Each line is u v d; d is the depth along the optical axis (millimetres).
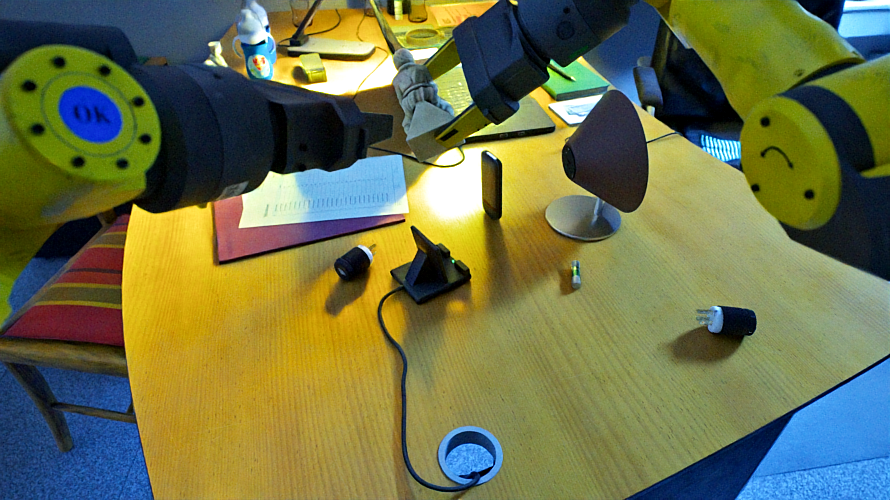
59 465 1418
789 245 894
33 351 1130
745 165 336
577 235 914
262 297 823
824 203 281
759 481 1352
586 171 846
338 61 1558
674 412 657
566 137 1189
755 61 353
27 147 226
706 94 1719
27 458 1435
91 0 1894
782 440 1436
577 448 624
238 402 680
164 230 956
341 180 1058
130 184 284
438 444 631
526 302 804
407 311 795
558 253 889
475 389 688
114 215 1476
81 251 1379
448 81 1391
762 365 709
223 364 726
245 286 842
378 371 712
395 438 637
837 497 1318
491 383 695
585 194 1018
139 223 973
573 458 614
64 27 291
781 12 355
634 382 692
